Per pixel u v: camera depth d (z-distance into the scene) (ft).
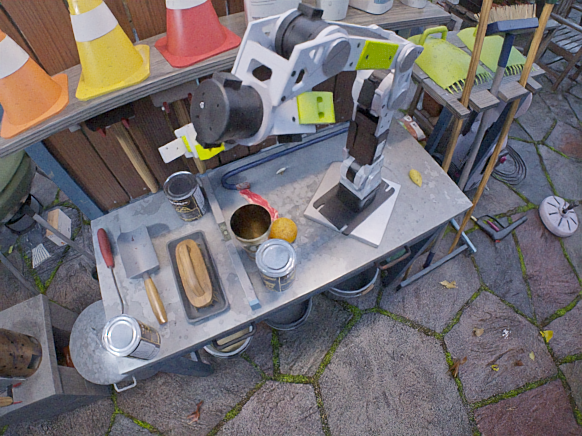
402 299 4.917
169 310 2.259
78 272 5.103
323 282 2.391
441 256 5.320
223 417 3.982
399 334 4.614
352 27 1.226
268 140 3.043
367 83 1.534
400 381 4.234
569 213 5.380
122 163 2.407
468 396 4.047
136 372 3.549
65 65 1.569
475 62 2.296
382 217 2.631
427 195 2.829
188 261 2.162
